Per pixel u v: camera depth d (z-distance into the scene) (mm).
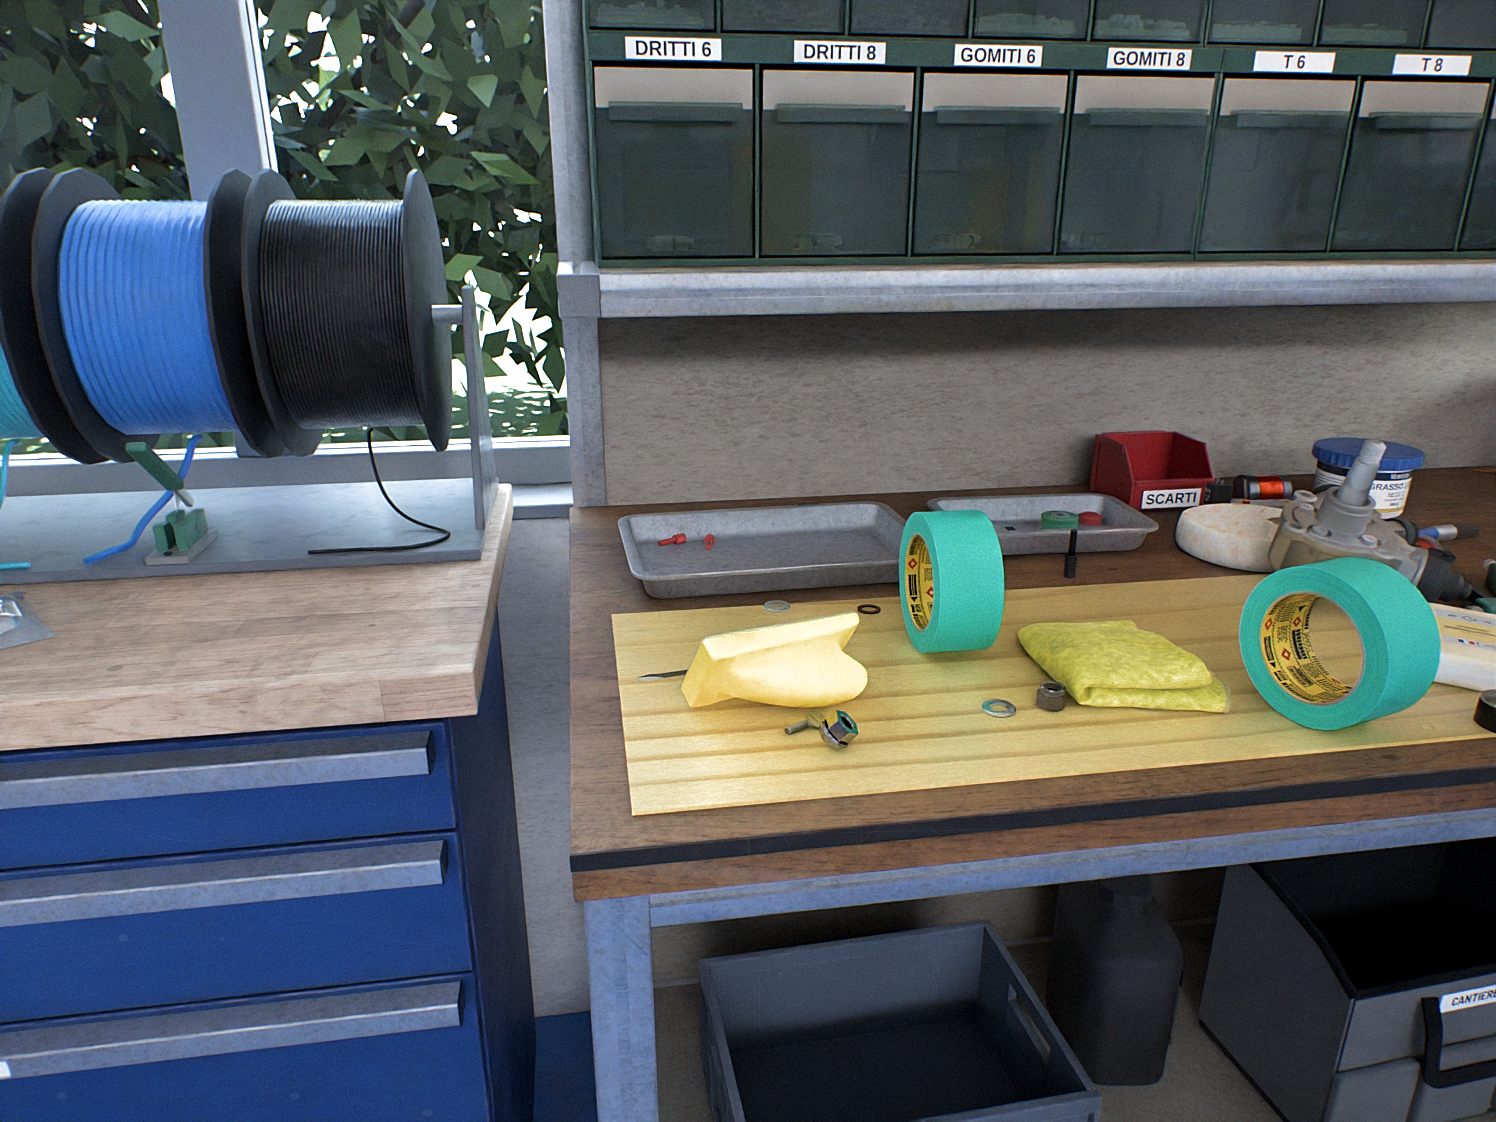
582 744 695
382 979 934
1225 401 1343
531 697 1466
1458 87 1087
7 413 1009
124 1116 939
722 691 724
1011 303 1014
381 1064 966
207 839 859
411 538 1082
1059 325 1271
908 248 1053
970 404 1288
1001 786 644
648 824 605
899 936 1355
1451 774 662
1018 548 1056
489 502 1182
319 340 1004
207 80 1220
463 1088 991
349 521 1140
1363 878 1403
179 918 880
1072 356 1288
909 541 840
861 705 741
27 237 978
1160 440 1283
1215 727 710
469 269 3667
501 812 1269
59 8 3173
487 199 4103
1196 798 635
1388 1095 1202
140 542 1071
